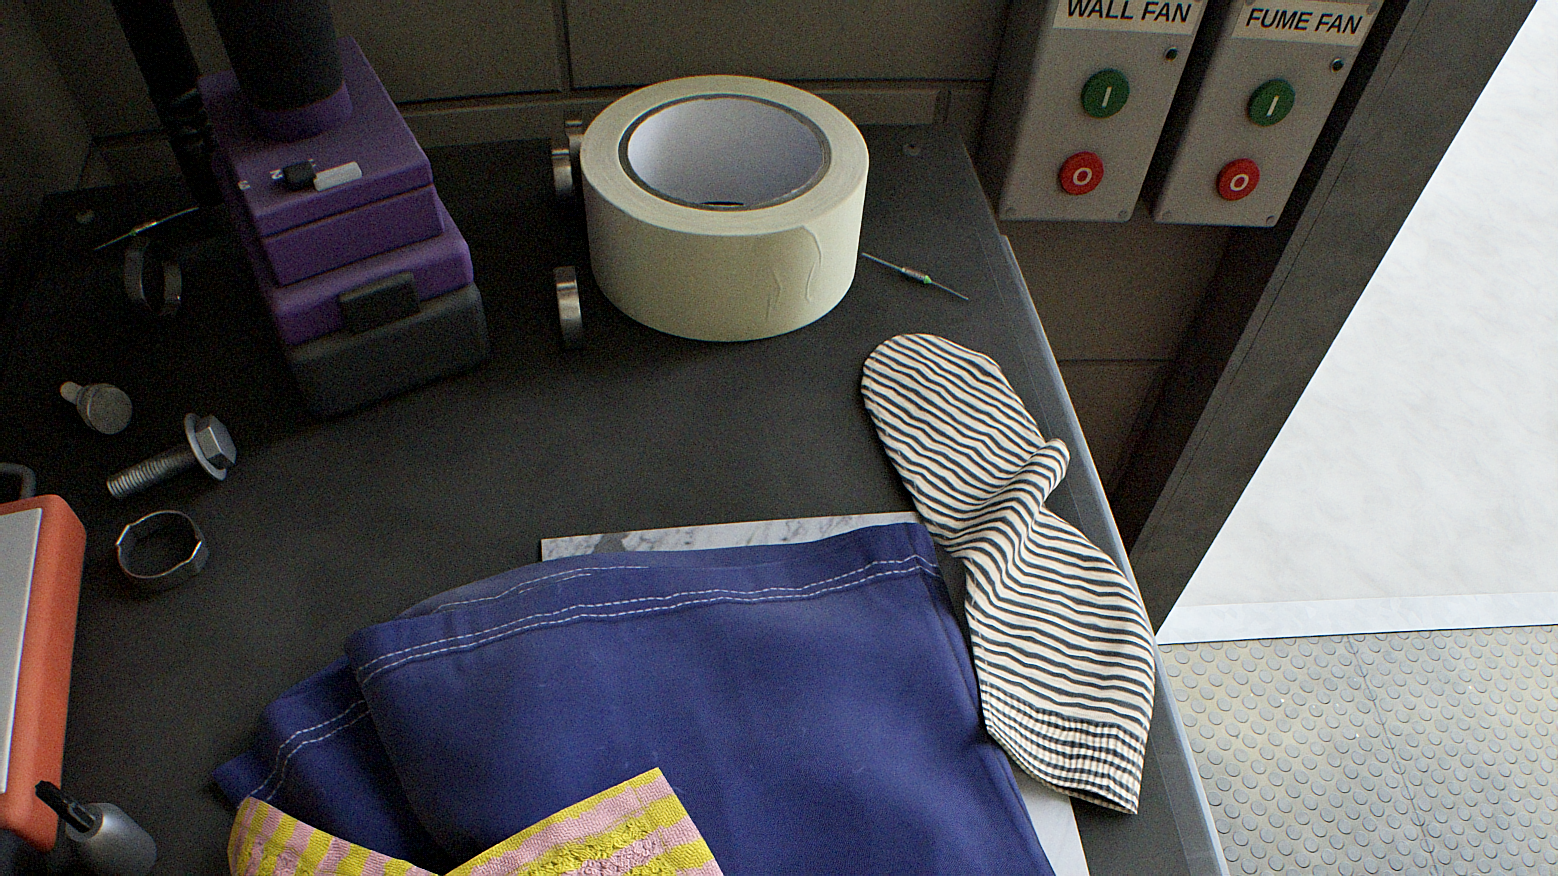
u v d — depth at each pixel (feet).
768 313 1.324
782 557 1.205
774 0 1.718
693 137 1.367
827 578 1.181
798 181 1.389
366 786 1.056
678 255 1.237
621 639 1.086
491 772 0.970
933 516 1.245
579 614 1.097
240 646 1.149
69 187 1.655
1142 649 1.181
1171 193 1.967
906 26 1.786
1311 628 5.075
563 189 1.378
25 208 1.518
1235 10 1.628
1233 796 4.696
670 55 1.790
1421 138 1.860
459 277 1.186
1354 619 5.116
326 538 1.210
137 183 1.485
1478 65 1.724
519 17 1.686
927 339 1.370
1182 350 2.597
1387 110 1.801
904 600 1.160
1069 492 1.287
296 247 1.077
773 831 1.005
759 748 1.033
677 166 1.397
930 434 1.299
